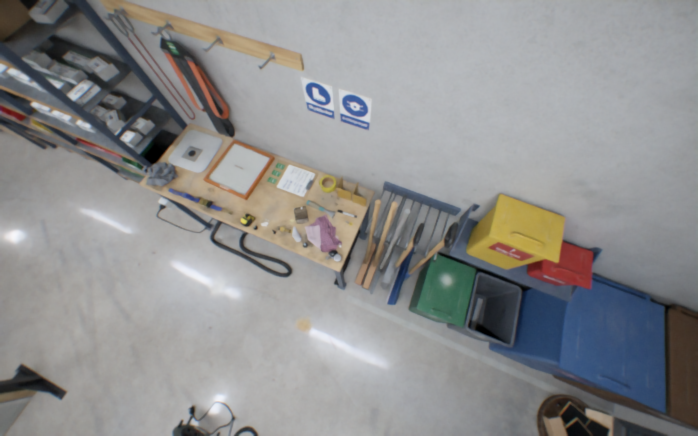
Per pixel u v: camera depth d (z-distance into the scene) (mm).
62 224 2737
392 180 1632
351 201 1815
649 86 714
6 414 2032
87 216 2768
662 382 1362
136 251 2622
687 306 1528
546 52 741
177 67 1375
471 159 1211
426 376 2198
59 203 2828
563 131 920
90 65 1596
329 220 1763
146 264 2572
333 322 2361
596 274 1623
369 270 2423
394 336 2314
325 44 1001
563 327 1472
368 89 1102
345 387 2173
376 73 1021
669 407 1331
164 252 2615
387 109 1155
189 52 1358
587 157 969
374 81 1056
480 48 800
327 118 1370
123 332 2344
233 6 1019
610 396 1742
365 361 2243
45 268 2566
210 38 1187
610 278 1599
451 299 1934
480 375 2197
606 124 843
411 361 2240
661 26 609
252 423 2088
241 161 1930
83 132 1982
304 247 1684
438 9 756
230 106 1646
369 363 2237
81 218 2760
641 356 1407
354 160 1610
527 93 858
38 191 2885
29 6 1366
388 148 1382
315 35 985
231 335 2328
